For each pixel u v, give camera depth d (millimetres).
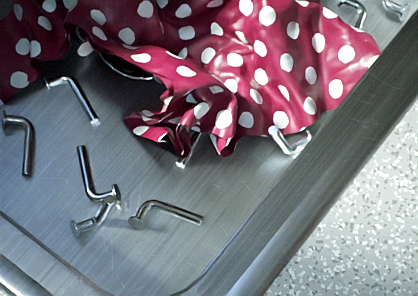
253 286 659
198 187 864
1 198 859
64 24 849
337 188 680
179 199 860
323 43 887
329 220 677
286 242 668
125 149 874
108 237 849
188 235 851
